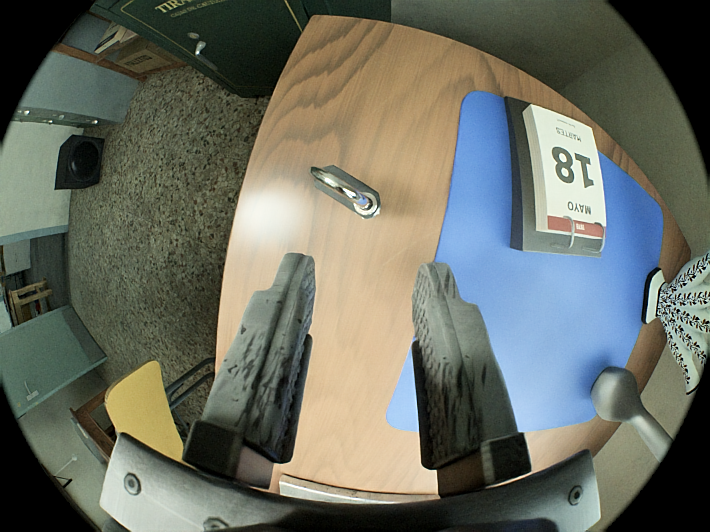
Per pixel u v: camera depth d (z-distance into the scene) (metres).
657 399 0.124
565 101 0.141
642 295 0.155
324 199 0.190
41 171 0.725
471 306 0.072
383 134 0.176
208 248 1.034
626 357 0.171
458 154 0.170
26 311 2.143
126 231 1.103
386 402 0.217
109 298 1.240
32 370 0.556
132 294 1.178
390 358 0.208
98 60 0.452
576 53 0.365
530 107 0.132
